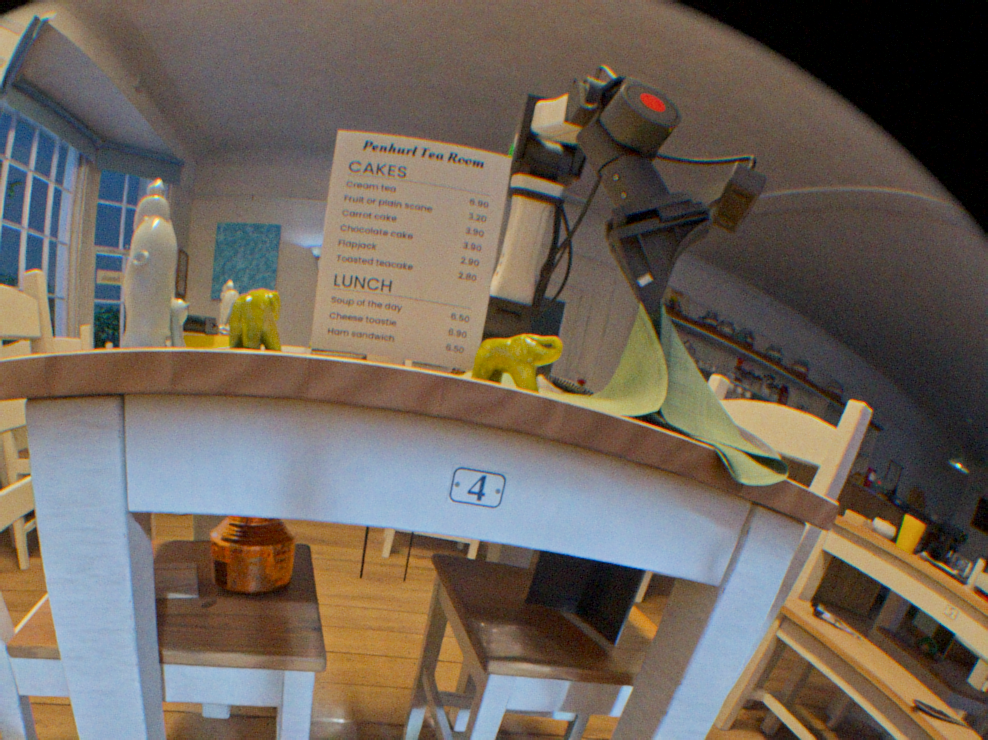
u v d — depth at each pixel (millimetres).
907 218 817
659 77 916
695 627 460
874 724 1775
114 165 2076
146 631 447
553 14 659
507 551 987
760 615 436
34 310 532
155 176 2351
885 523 1157
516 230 522
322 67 1467
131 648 419
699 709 506
